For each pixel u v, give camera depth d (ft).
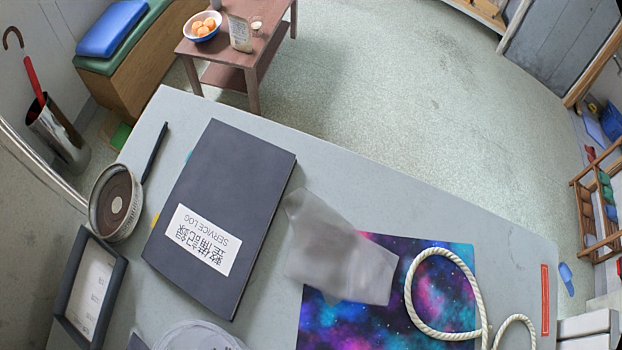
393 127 4.648
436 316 1.199
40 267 1.058
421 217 1.434
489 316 1.186
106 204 1.333
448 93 5.148
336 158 1.564
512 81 5.687
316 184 1.491
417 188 1.508
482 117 4.960
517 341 1.104
